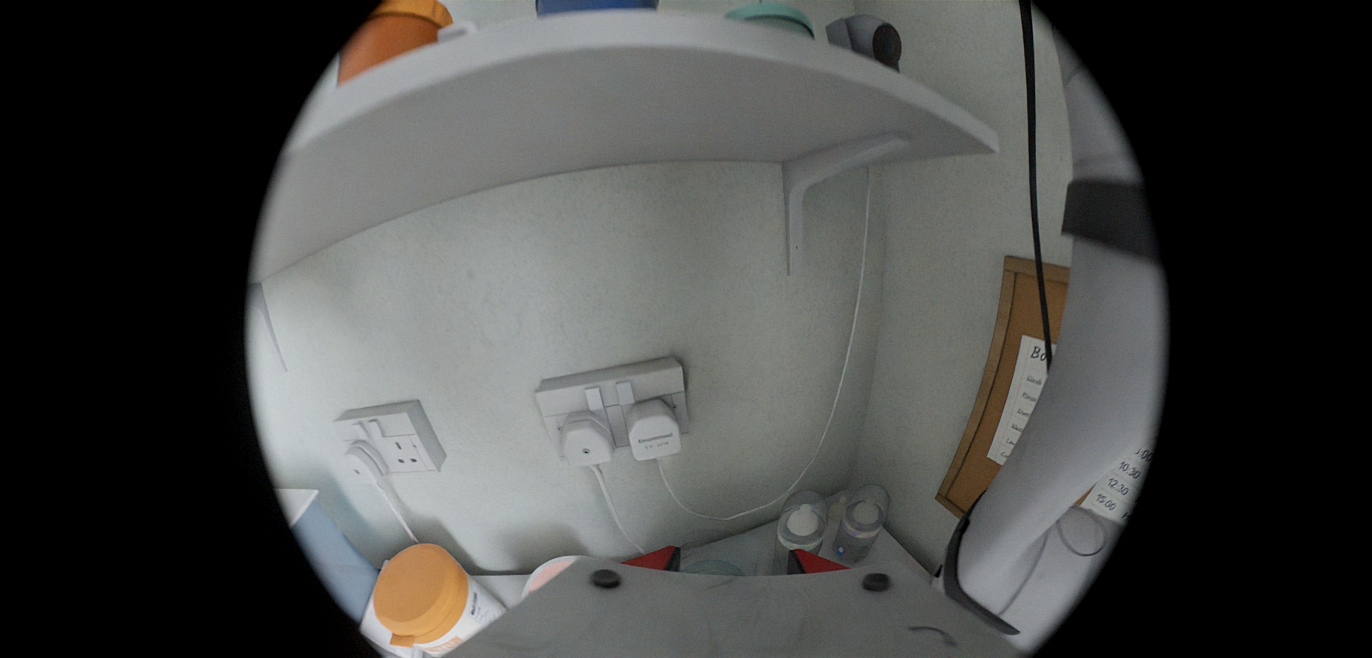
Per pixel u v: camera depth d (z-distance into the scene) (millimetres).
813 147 224
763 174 297
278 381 144
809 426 426
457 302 237
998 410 225
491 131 108
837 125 161
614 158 222
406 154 90
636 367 302
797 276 345
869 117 139
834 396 424
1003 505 74
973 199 228
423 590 156
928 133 146
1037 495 56
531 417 294
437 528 285
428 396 246
